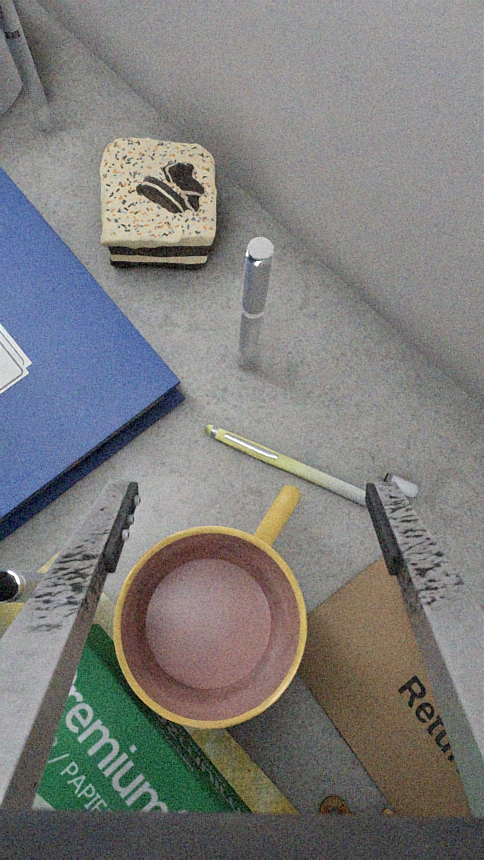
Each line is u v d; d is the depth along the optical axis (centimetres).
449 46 23.9
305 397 40.4
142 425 39.3
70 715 29.0
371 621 36.7
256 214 44.0
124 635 27.3
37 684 9.5
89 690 29.4
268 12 30.0
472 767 8.7
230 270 42.7
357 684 35.8
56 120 45.5
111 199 39.3
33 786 8.9
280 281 42.6
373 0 25.1
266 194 42.4
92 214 43.5
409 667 36.1
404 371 41.2
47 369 36.6
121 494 15.2
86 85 46.4
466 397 40.8
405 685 35.8
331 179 35.6
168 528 37.9
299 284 42.6
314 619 36.6
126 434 39.2
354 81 29.0
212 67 36.8
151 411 39.6
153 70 42.2
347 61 28.4
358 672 35.9
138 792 28.3
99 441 35.9
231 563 36.2
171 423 39.7
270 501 38.6
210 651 34.7
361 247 38.2
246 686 31.4
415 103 27.1
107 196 39.4
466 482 39.3
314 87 31.3
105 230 38.7
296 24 29.2
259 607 35.6
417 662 36.2
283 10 29.2
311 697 35.6
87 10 43.3
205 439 39.5
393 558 12.9
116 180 39.5
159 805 28.2
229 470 39.0
